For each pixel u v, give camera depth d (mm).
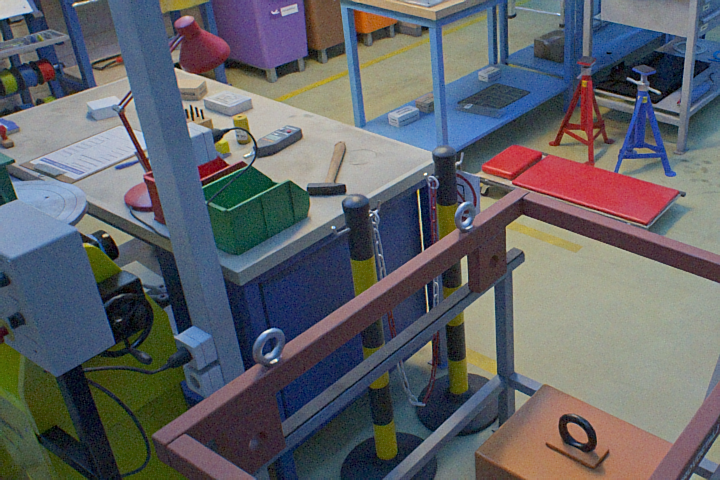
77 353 1579
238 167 2185
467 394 2671
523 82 4709
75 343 1569
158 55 1665
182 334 1993
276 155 2503
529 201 2211
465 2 3667
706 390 2807
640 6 4200
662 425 2663
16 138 2573
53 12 4477
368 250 2071
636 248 2078
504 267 2247
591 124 4205
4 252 1439
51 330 1522
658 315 3160
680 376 2865
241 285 2027
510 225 3708
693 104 4426
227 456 1592
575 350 2975
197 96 2844
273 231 2107
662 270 3422
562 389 2799
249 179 2174
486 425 2632
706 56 5076
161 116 1709
